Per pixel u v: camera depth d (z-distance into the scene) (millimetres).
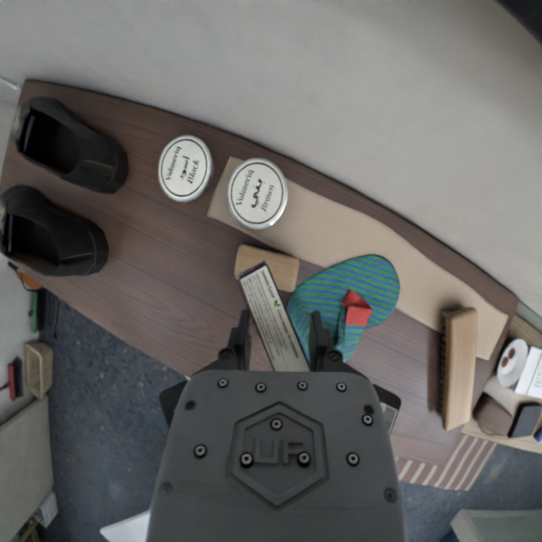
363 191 299
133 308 338
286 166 302
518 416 447
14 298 1124
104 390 1409
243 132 287
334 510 66
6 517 992
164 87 226
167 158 289
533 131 69
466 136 104
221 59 146
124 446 1465
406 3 59
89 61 198
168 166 291
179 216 317
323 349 156
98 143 252
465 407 296
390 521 62
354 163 229
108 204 319
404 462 1366
